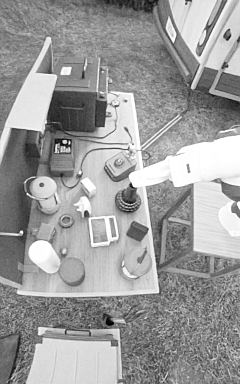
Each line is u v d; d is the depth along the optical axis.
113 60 2.779
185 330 1.269
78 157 0.932
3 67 2.469
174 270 1.342
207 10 1.658
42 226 0.692
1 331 1.107
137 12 4.132
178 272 1.339
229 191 0.487
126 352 1.159
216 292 1.419
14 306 1.196
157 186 1.809
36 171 0.850
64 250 0.708
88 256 0.725
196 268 1.503
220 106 2.585
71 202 0.818
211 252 0.896
